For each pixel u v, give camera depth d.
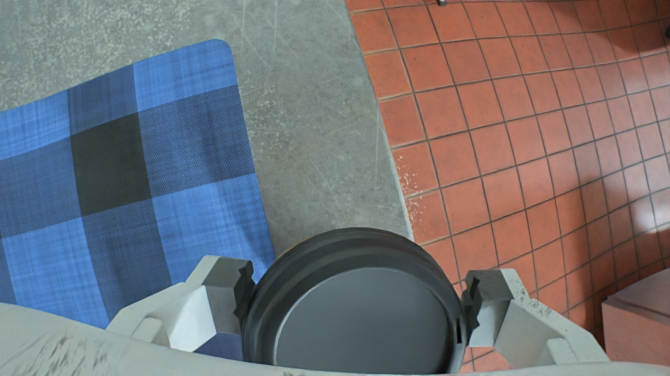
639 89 1.258
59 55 0.180
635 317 0.931
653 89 1.268
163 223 0.184
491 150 1.159
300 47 0.195
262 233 0.189
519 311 0.079
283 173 0.193
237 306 0.097
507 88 1.173
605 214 1.219
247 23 0.192
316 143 0.195
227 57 0.189
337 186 0.196
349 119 0.197
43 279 0.174
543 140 1.185
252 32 0.193
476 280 0.093
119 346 0.057
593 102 1.224
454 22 1.158
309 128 0.195
